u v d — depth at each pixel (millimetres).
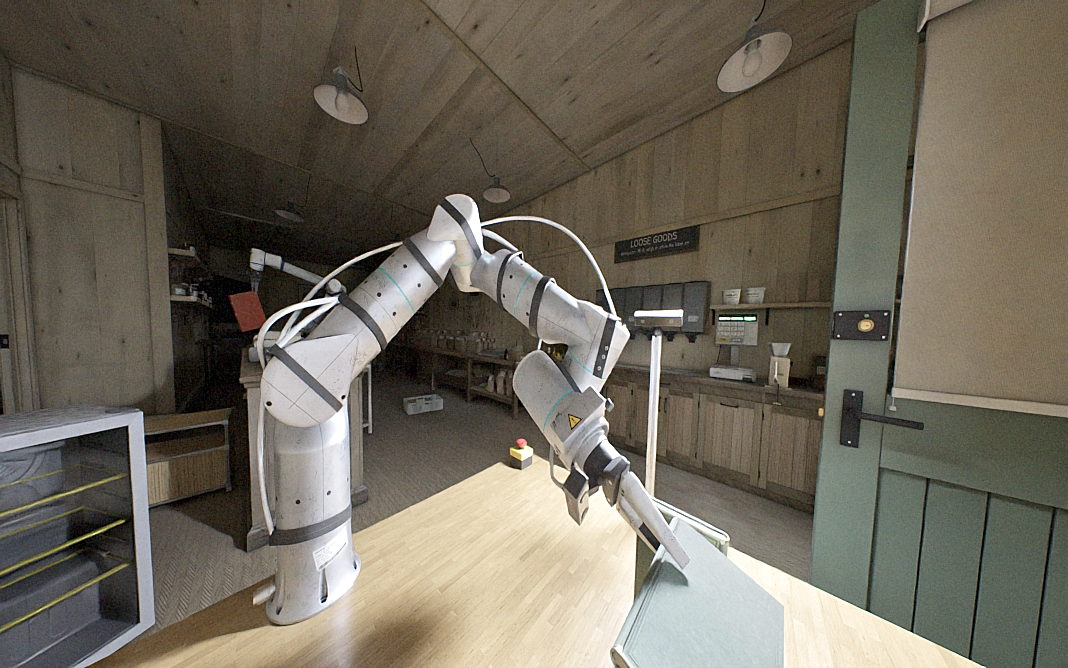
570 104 2876
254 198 4661
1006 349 710
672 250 3253
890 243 839
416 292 543
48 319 2563
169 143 3353
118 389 2865
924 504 824
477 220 587
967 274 746
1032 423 694
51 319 2574
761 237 2704
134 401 2943
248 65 2424
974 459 751
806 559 1738
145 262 2952
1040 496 690
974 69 731
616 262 3746
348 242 6796
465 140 3375
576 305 553
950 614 790
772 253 2651
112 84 2584
